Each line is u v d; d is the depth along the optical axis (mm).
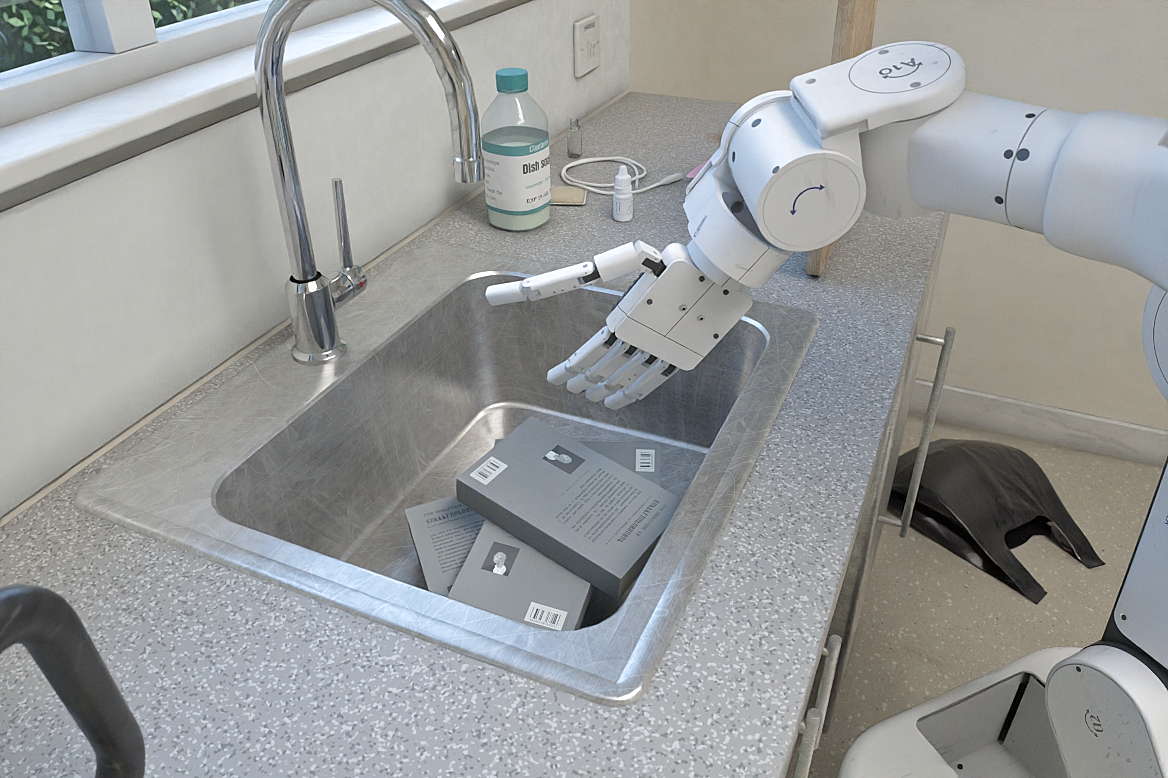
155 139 756
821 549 651
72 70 738
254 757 513
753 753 511
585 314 1019
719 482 713
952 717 1185
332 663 570
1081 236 517
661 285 663
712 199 645
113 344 758
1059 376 2169
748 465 729
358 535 914
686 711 537
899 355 874
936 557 1921
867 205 640
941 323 2229
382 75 1015
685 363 717
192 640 587
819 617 597
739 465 728
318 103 928
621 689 546
